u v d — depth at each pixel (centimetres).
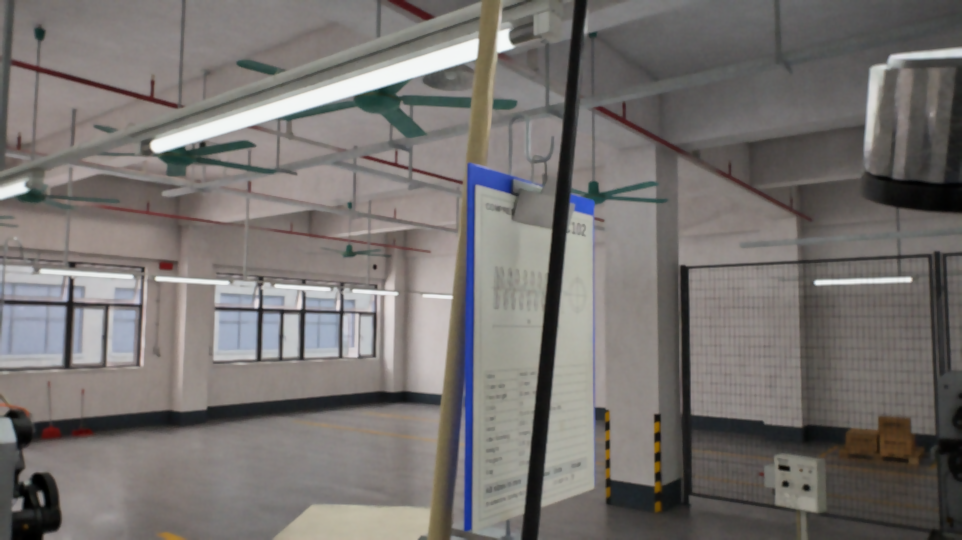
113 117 874.2
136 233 1291.9
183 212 1346.0
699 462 987.7
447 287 1721.2
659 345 727.2
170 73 746.1
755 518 694.1
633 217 749.8
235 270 1463.8
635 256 745.3
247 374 1476.1
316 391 1617.4
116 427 1260.0
